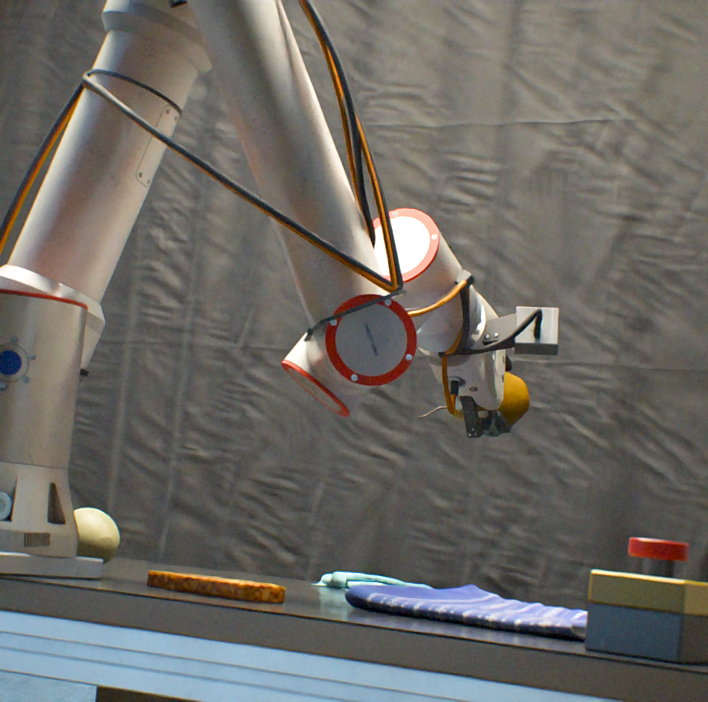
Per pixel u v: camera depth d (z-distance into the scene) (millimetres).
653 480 2217
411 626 1379
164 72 1775
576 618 1602
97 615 1451
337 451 2415
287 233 1660
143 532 2558
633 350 2242
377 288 1660
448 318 1813
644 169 2266
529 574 2274
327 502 2414
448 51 2430
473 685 1297
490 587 2285
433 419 2357
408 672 1323
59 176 1763
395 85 2449
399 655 1317
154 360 2584
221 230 2562
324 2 2535
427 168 2425
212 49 1670
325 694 1366
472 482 2324
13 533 1555
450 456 2343
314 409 2462
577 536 2233
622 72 2291
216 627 1396
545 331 1876
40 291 1727
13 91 2780
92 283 1760
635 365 2240
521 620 1466
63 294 1734
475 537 2303
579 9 2341
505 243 2338
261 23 1655
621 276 2256
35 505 1573
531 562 2274
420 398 2380
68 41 2742
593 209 2283
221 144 2576
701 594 1307
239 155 2569
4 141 2776
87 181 1753
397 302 1757
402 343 1644
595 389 2248
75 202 1751
